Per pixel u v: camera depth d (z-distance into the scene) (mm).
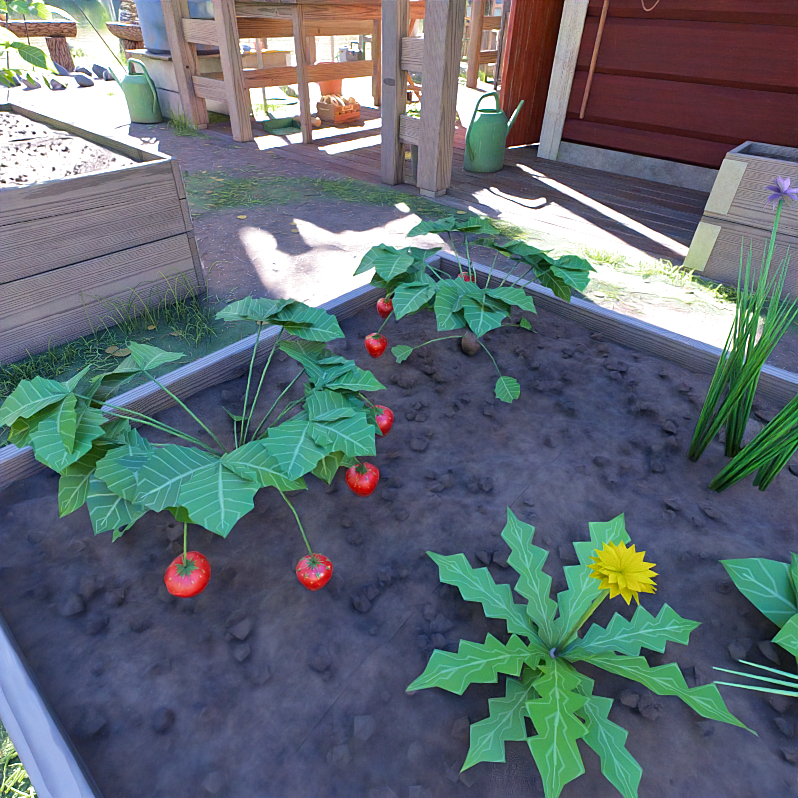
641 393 686
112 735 352
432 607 424
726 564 429
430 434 593
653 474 563
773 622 428
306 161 3018
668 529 509
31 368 1290
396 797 324
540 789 329
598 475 560
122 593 429
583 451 588
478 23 5299
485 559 461
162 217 1471
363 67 4497
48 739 322
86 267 1376
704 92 2559
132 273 1475
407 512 504
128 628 408
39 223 1253
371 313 832
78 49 7265
